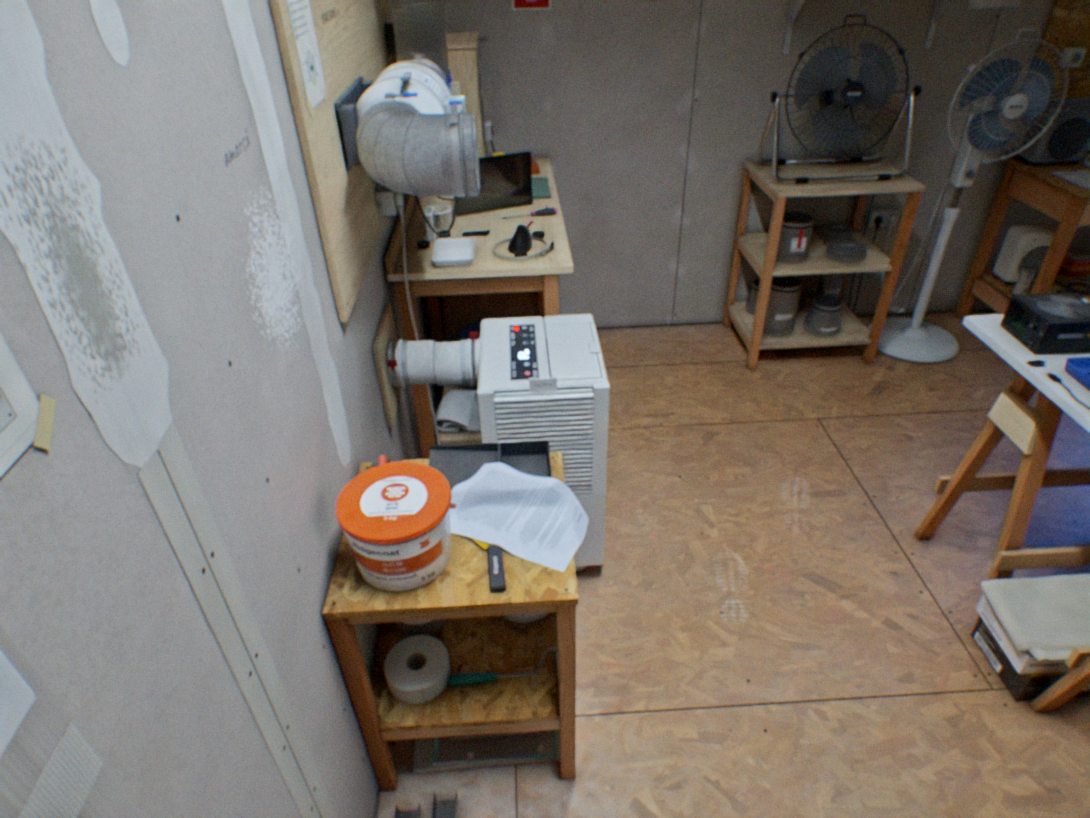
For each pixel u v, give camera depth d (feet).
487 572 4.288
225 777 2.749
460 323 9.328
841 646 6.275
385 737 4.925
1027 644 5.452
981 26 9.011
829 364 10.227
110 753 2.024
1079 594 5.859
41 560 1.780
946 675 6.008
